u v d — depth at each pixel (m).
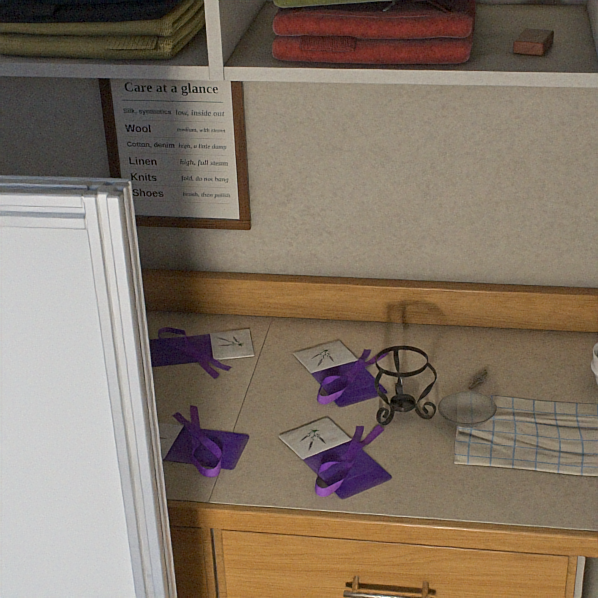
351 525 1.577
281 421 1.776
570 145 1.853
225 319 2.050
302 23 1.527
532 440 1.712
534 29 1.585
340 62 1.532
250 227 1.995
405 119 1.874
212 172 1.961
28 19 1.571
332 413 1.790
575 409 1.777
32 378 1.053
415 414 1.781
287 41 1.540
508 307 1.973
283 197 1.971
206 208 1.995
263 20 1.728
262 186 1.967
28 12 1.558
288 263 2.030
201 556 1.665
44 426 1.077
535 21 1.680
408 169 1.913
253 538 1.634
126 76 1.572
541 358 1.907
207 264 2.055
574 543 1.535
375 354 1.934
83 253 0.984
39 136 1.985
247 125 1.919
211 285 2.039
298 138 1.917
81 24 1.569
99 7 1.571
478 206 1.926
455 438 1.725
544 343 1.947
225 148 1.936
